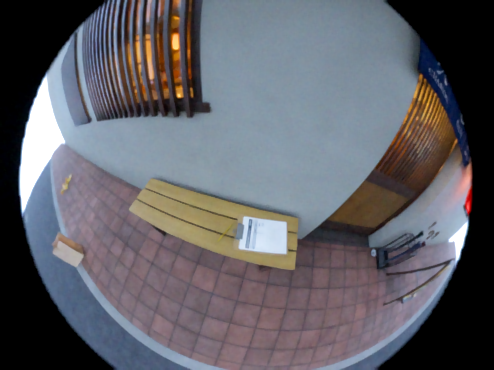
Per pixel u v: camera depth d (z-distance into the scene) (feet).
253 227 2.489
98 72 0.917
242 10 0.578
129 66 1.035
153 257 2.956
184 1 0.393
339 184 1.856
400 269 2.331
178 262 3.023
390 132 0.968
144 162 2.899
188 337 1.627
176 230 2.299
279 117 1.422
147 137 2.191
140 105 1.521
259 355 1.417
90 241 2.491
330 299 2.415
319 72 0.917
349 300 2.248
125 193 4.213
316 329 1.830
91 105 1.565
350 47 0.575
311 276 2.968
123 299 1.778
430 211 1.193
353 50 0.584
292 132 1.513
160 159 2.606
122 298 1.785
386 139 1.058
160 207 2.573
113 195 4.043
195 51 0.989
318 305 2.352
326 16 0.419
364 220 3.197
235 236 2.348
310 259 3.315
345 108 1.076
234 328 2.006
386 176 1.891
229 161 2.147
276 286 2.827
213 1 0.480
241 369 1.039
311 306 2.362
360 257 3.177
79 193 3.613
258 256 2.137
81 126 2.560
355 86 0.855
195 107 1.521
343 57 0.694
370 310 1.718
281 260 2.097
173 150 2.287
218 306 2.391
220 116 1.596
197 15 0.621
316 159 1.681
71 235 2.131
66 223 2.282
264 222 2.571
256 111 1.442
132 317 1.498
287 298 2.589
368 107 0.937
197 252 3.299
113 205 3.752
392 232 2.470
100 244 2.614
